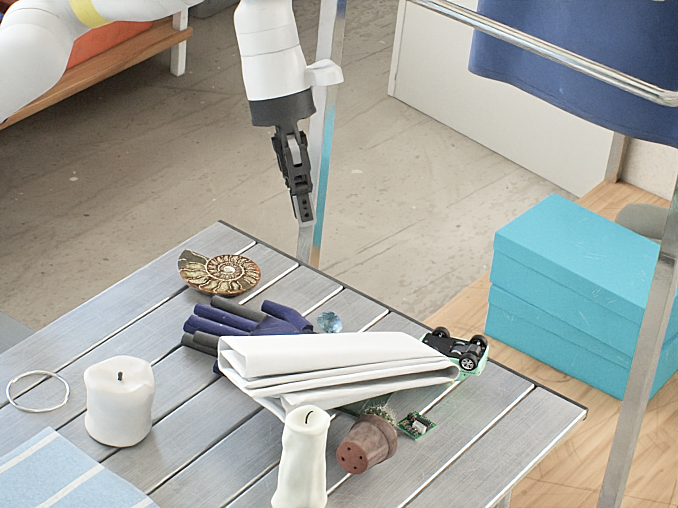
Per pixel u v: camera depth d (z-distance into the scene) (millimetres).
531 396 1879
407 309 3176
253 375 1708
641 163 3198
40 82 1985
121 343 1882
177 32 3786
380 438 1720
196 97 3783
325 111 2179
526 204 3542
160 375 1841
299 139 1902
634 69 2242
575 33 2272
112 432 1723
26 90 1995
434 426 1812
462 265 3322
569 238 2673
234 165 3552
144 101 3744
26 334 2513
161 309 1944
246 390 1703
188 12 4127
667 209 3013
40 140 3556
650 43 2214
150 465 1716
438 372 1789
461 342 1876
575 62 1795
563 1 2267
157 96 3769
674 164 3154
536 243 2650
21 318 3026
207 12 4115
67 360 1846
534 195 3576
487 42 2365
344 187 3523
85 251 3226
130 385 1717
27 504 1641
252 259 2050
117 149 3558
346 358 1747
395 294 3214
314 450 1629
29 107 3439
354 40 4105
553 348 2689
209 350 1873
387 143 3698
